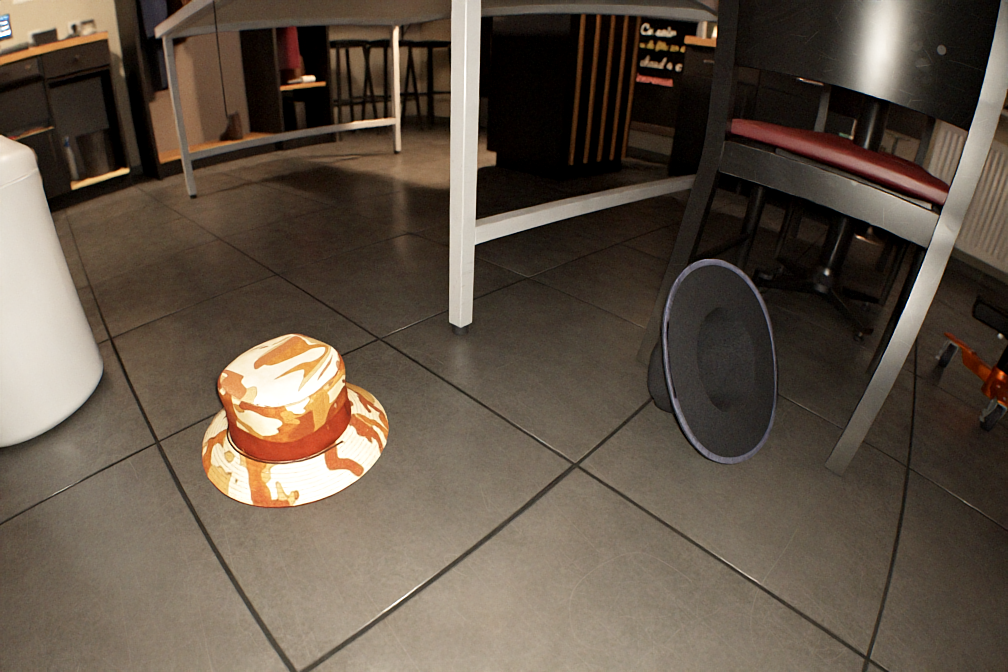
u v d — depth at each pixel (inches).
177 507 24.00
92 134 85.39
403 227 59.76
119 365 35.13
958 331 44.63
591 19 67.98
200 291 45.74
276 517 23.83
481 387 32.69
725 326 29.71
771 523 23.14
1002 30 10.38
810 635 17.80
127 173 95.68
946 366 37.18
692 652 17.93
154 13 76.99
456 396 31.90
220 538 22.60
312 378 24.78
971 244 61.22
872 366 34.45
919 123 43.16
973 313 29.97
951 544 20.49
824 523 22.84
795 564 20.95
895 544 21.19
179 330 39.38
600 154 87.36
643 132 110.59
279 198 74.62
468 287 35.80
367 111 150.97
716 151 26.99
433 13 78.26
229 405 24.15
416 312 41.12
